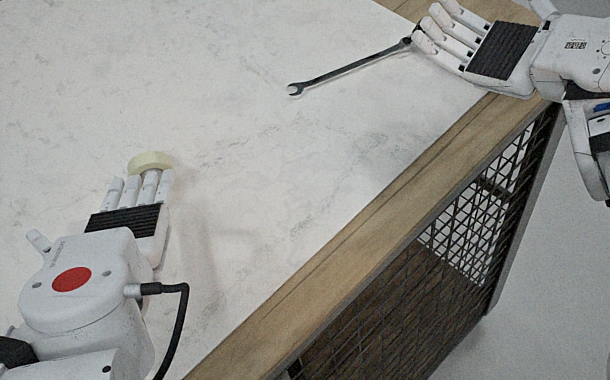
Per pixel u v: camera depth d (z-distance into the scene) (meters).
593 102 0.600
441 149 0.772
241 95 0.853
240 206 0.753
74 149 0.830
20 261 0.742
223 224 0.741
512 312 1.665
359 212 0.732
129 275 0.478
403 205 0.733
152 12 0.969
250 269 0.704
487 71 0.711
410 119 0.799
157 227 0.604
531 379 1.564
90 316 0.443
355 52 0.876
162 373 0.465
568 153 1.925
